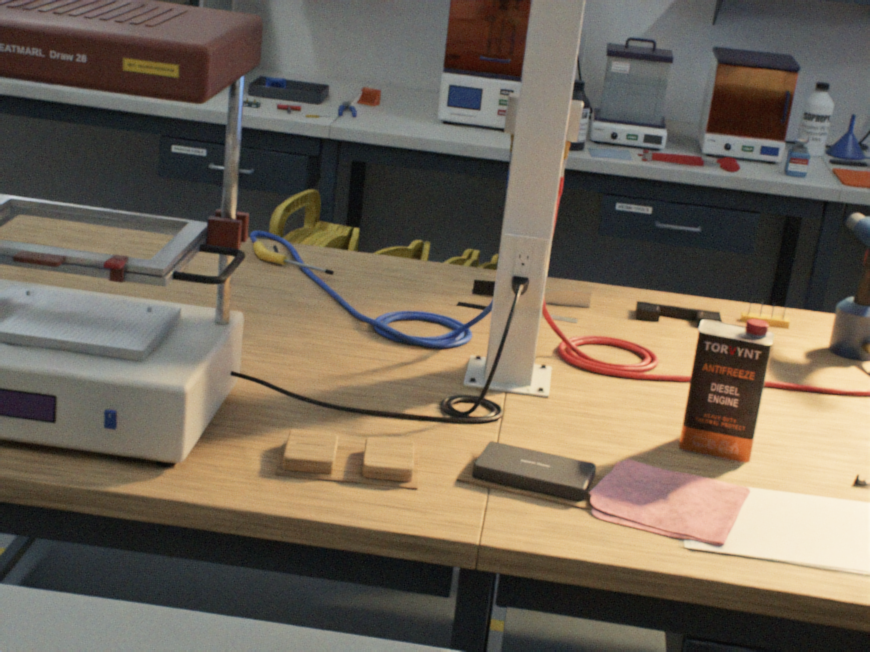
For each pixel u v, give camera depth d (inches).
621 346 107.75
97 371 80.23
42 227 120.94
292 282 114.34
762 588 75.82
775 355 109.92
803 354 110.79
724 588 76.04
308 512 78.22
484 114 175.65
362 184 198.38
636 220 170.22
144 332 84.69
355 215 199.79
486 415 92.47
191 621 21.74
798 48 189.91
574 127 95.86
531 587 78.59
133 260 79.72
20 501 79.08
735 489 85.54
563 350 104.94
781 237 197.49
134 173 204.90
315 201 160.65
